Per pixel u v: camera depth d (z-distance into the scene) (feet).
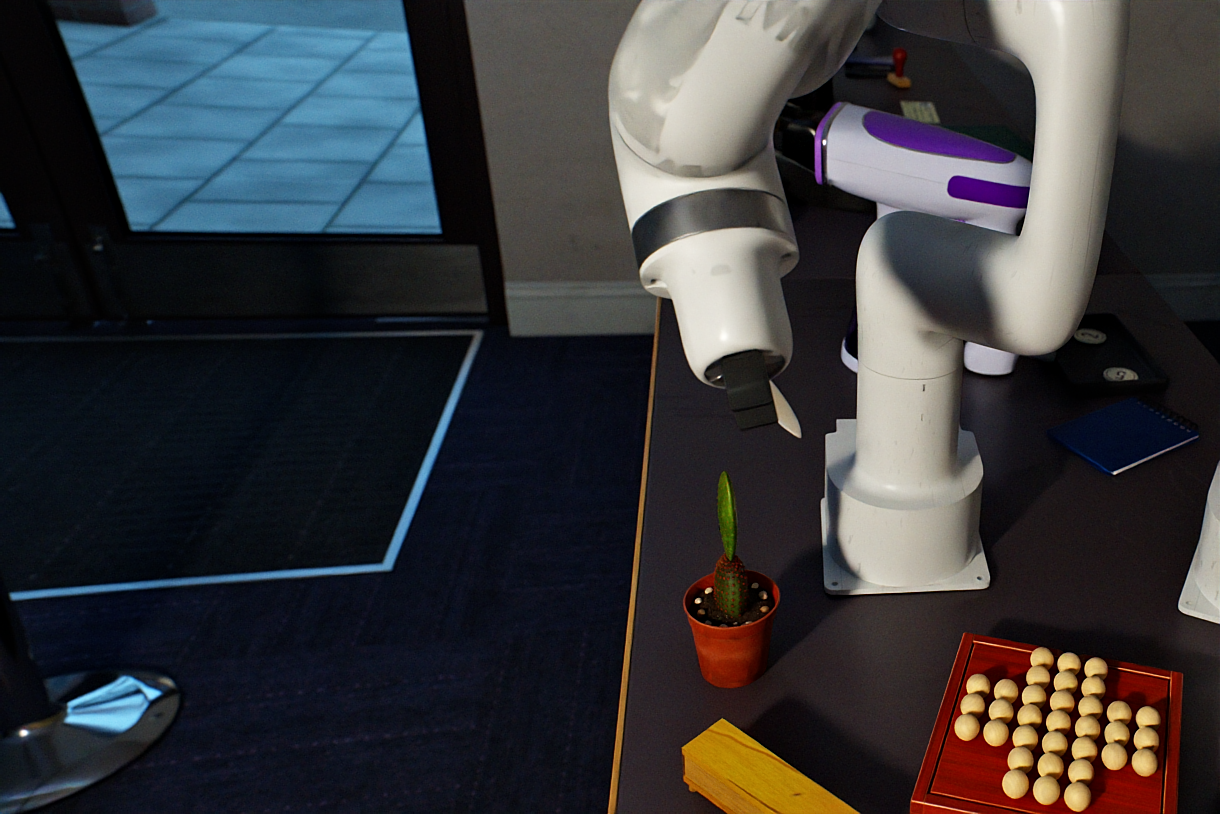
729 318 1.747
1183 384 4.107
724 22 1.711
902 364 2.727
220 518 7.909
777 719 2.532
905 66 8.192
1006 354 4.012
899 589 2.934
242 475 8.361
